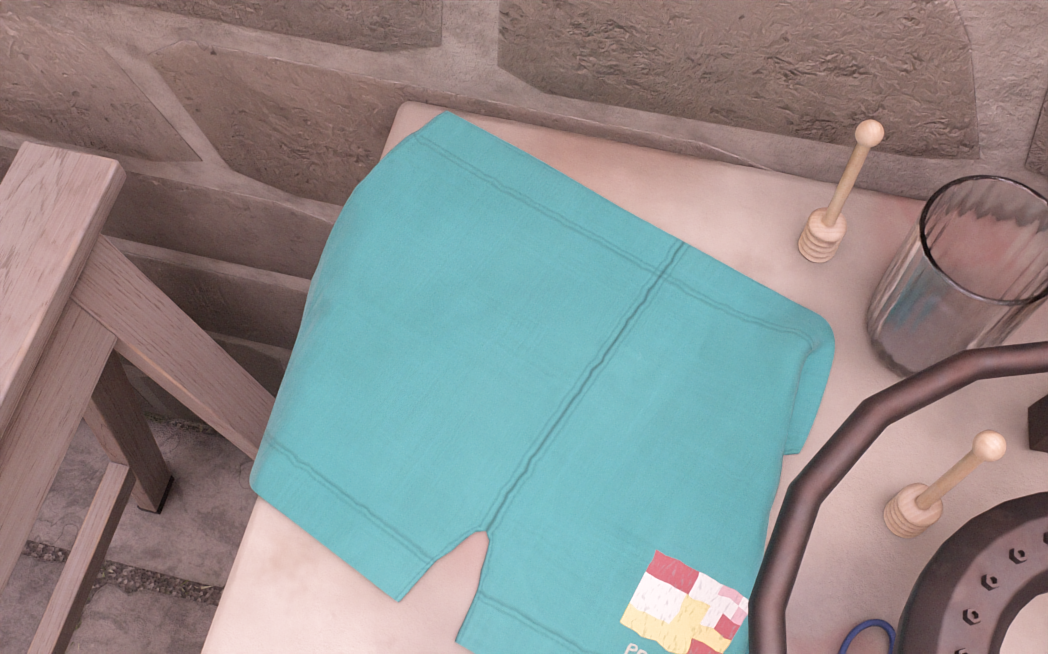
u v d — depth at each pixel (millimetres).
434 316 550
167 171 770
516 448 517
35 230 668
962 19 466
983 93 503
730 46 512
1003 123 518
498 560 496
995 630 394
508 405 528
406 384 533
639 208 581
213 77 642
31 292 649
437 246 568
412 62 586
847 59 501
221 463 1357
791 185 587
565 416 524
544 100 589
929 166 561
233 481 1346
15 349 633
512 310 551
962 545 411
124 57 650
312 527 503
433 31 554
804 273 564
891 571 496
